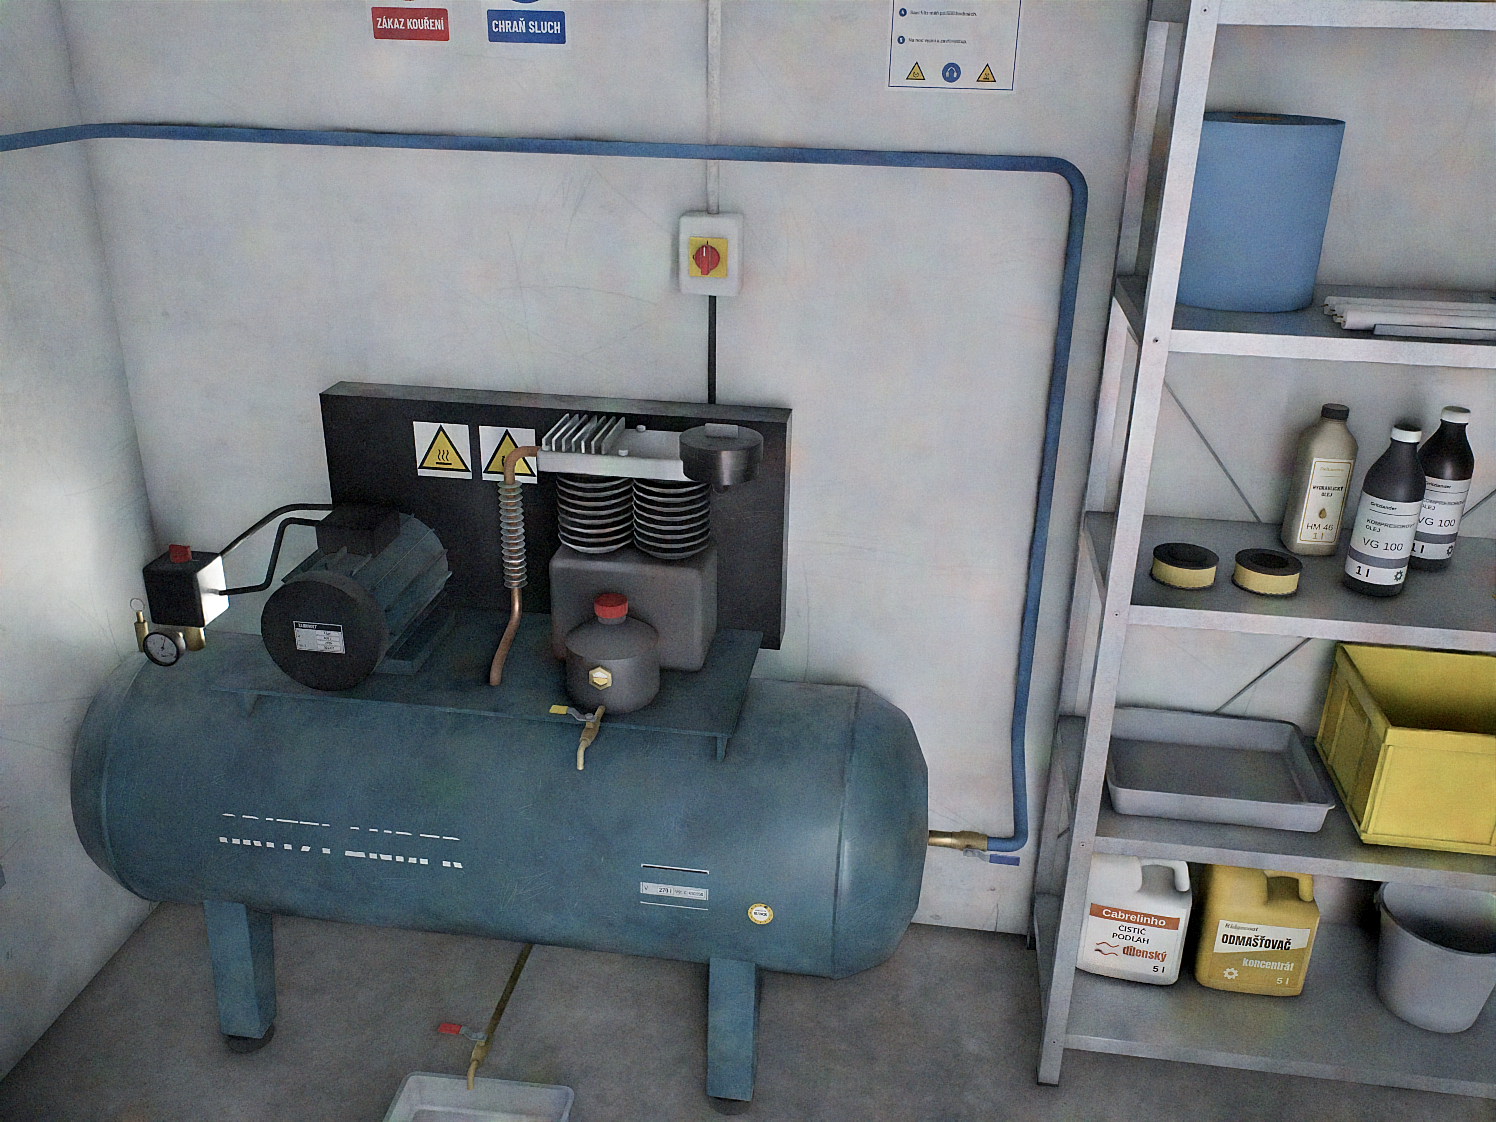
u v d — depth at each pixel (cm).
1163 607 192.4
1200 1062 224.4
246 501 254.3
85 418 236.1
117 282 239.9
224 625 266.5
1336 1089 231.4
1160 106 202.9
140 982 250.1
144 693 220.1
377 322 235.7
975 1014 246.8
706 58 209.7
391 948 260.5
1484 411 214.0
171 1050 234.2
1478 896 234.5
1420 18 157.6
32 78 215.9
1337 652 226.1
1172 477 225.9
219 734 215.1
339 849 211.2
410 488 230.7
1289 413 218.7
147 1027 239.3
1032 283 216.3
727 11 206.5
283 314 237.7
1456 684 226.1
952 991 252.4
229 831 213.2
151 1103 222.9
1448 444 199.8
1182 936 233.0
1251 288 186.4
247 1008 231.3
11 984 227.6
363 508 215.3
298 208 229.3
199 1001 245.7
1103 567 205.6
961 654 245.2
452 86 217.2
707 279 216.3
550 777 207.5
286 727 214.8
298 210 229.5
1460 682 225.8
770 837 201.7
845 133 211.2
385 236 229.1
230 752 213.8
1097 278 214.5
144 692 220.2
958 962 260.1
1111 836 209.6
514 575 217.1
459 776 208.9
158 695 219.7
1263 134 178.3
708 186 214.0
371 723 214.1
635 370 232.2
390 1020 242.2
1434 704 228.1
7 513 217.7
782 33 206.6
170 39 220.8
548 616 235.0
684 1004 247.6
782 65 208.5
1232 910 229.5
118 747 215.9
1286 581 196.1
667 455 203.6
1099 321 217.2
